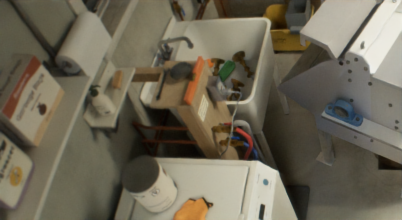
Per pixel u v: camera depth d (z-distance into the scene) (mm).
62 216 1573
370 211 2789
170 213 1766
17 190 1131
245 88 2624
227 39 2608
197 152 2960
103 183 1871
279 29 3556
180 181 1844
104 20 1889
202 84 1863
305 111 3203
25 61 1185
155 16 2299
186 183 1838
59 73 1544
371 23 2003
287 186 2874
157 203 1708
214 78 1921
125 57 2027
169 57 2344
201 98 1858
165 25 2424
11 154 1105
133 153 2138
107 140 1903
